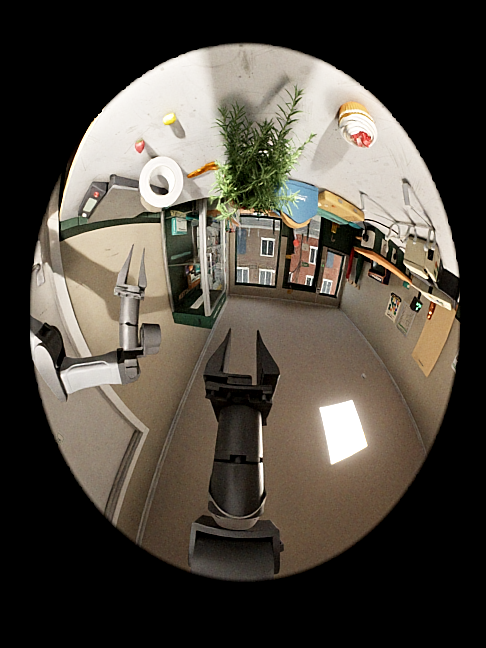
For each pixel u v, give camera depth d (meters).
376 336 1.600
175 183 0.219
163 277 0.823
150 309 0.706
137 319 0.226
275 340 2.066
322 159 0.162
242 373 1.527
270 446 0.834
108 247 0.309
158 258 0.732
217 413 0.138
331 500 0.289
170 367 0.956
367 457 0.422
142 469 0.349
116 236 0.343
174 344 1.033
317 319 2.661
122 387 0.416
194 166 0.247
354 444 0.597
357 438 0.630
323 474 0.517
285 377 1.474
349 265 2.497
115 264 0.376
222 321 2.464
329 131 0.075
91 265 0.227
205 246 0.724
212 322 0.997
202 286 0.837
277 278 3.256
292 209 0.360
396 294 1.073
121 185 0.137
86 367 0.098
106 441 0.202
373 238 0.365
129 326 0.200
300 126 0.095
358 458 0.475
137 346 0.225
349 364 1.518
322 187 0.297
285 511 0.344
